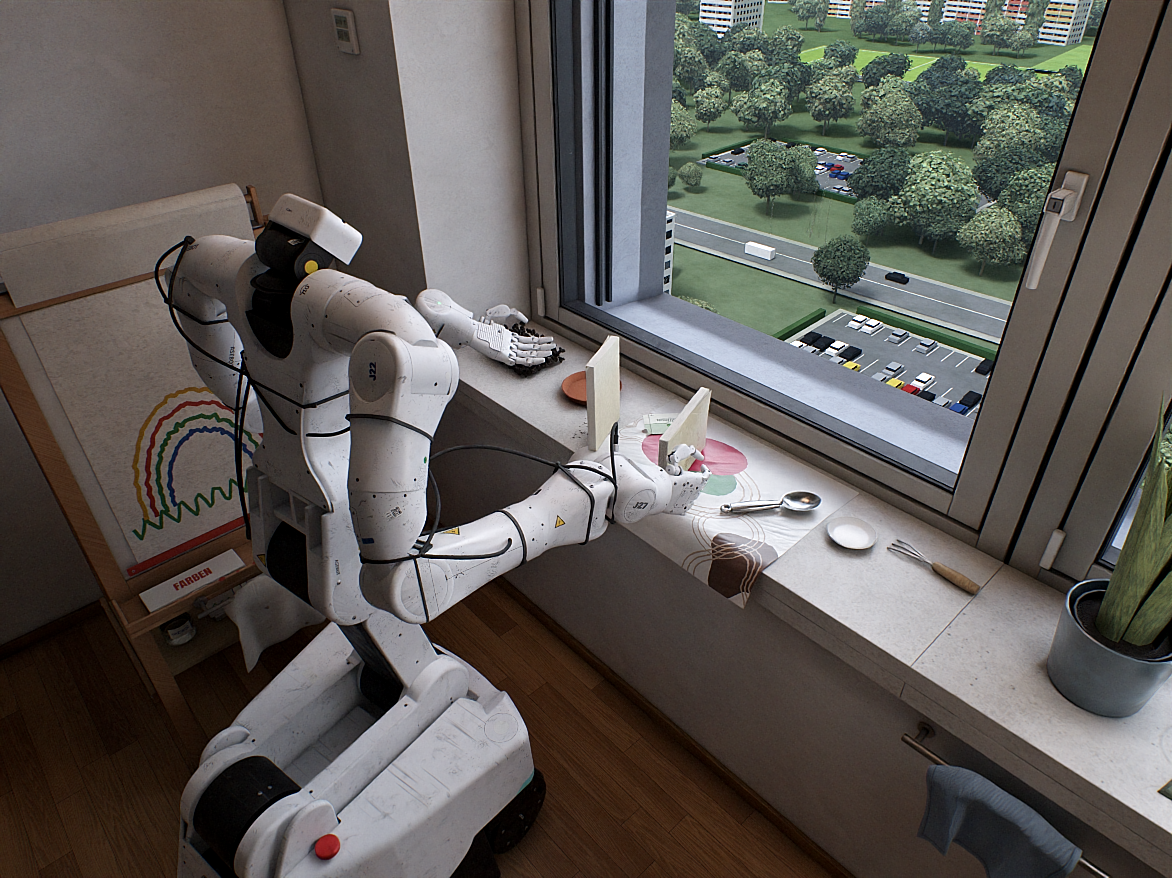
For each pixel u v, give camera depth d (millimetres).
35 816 1754
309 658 1647
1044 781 1126
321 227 999
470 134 1865
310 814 1279
